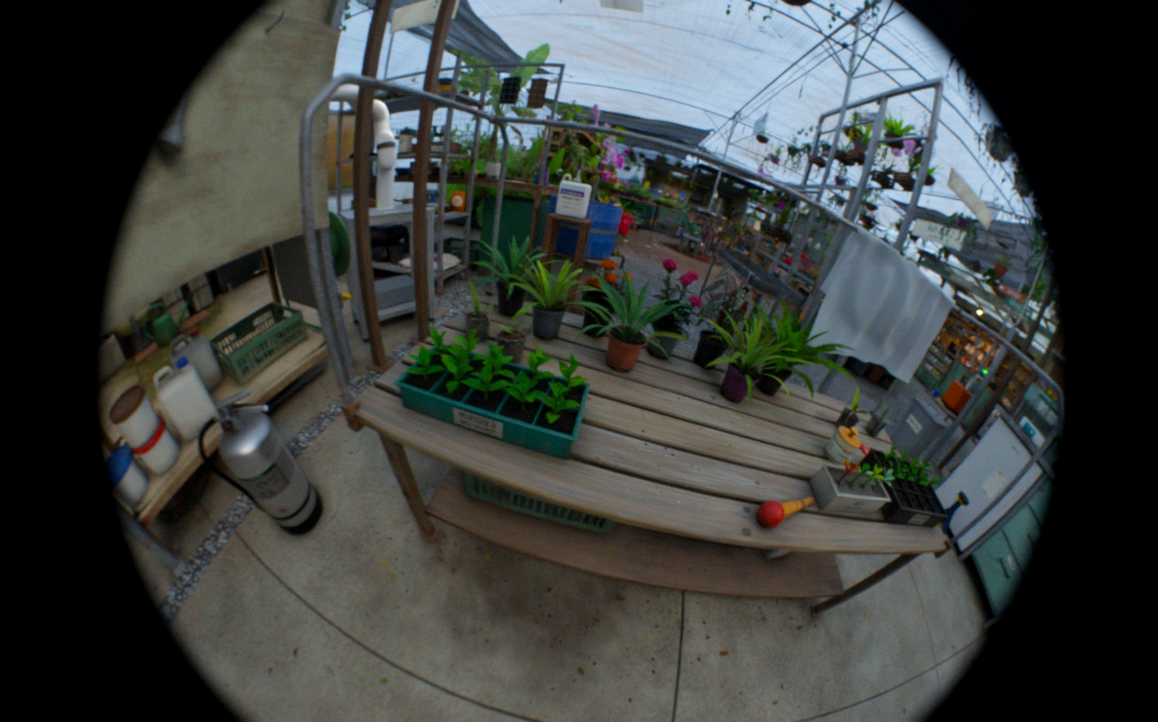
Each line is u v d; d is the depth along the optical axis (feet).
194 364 1.720
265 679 0.759
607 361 2.261
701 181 37.089
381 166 3.474
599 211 6.130
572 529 2.405
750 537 1.257
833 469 1.534
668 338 2.378
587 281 2.472
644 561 2.253
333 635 1.418
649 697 1.622
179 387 1.300
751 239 27.971
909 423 4.793
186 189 0.762
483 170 11.521
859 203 4.715
